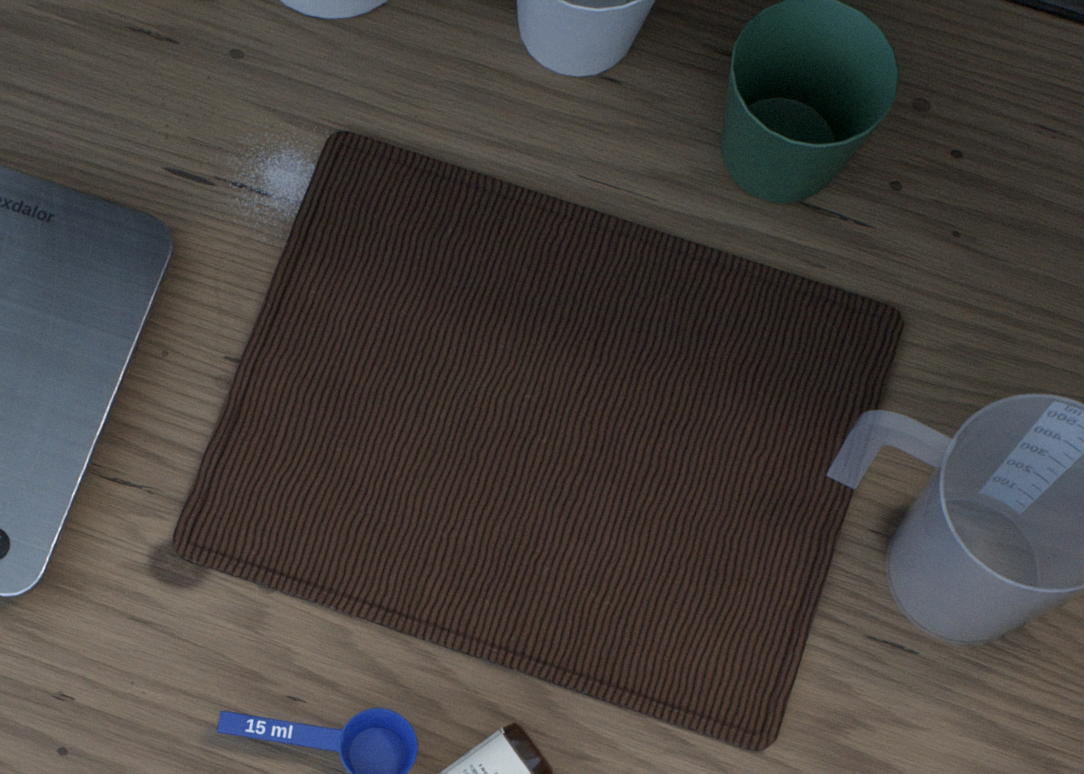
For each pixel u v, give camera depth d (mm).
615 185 1017
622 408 985
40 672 956
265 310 994
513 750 905
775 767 950
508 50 1033
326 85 1027
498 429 981
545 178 1017
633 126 1024
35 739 948
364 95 1026
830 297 999
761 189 1002
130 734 949
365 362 988
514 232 1005
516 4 1039
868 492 981
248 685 955
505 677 958
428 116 1024
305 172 1016
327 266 1000
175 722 951
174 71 1028
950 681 960
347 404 983
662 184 1017
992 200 1017
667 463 978
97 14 1035
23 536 952
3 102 1023
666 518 972
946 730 955
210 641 960
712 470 978
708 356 991
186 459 981
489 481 975
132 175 1014
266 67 1029
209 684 955
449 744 950
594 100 1027
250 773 946
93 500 975
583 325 994
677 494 975
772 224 1013
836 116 1013
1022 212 1016
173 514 974
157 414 986
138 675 956
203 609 964
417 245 1003
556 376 988
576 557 967
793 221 1013
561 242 1004
